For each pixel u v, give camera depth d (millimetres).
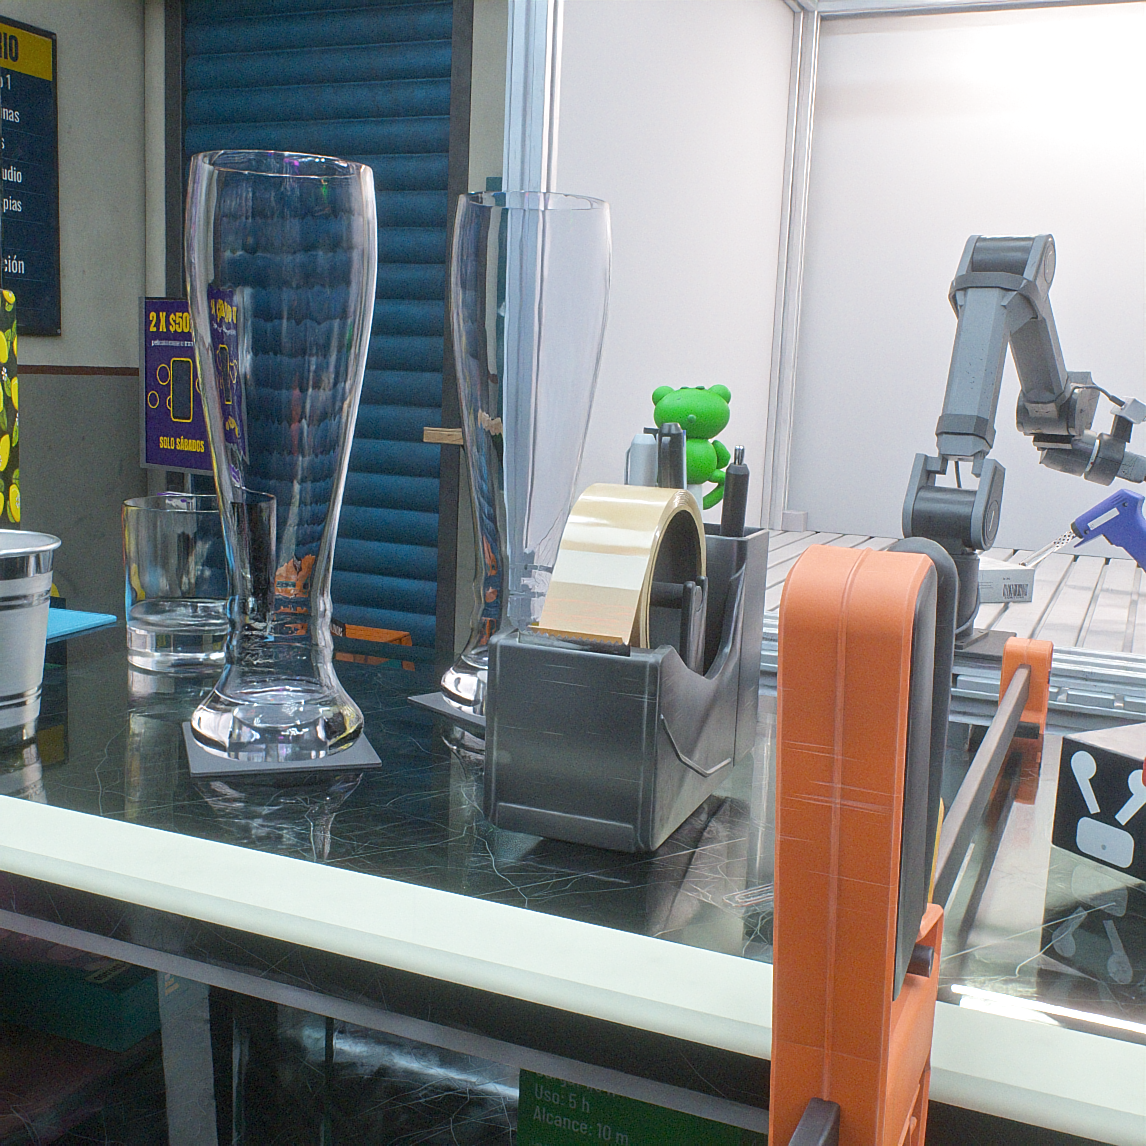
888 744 232
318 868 456
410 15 3280
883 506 2427
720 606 574
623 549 500
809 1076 262
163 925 448
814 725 237
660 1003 370
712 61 1976
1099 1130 327
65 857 455
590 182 1618
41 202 3295
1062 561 2207
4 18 3134
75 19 3355
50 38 3267
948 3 2242
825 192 2396
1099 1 2178
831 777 239
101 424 3587
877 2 2280
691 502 542
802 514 2452
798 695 236
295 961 427
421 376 3405
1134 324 2219
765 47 2208
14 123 3192
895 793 235
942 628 299
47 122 3285
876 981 249
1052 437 1633
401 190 3366
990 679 1292
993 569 1742
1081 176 2223
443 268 3341
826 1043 258
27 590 565
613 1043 385
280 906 423
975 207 2297
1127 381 2235
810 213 2412
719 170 2057
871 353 2400
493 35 3181
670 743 489
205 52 3540
